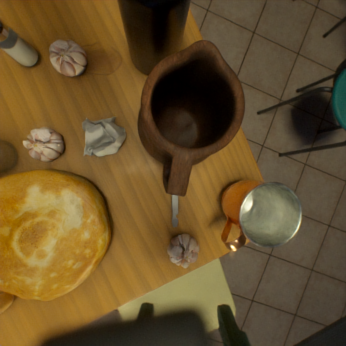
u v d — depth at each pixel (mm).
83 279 322
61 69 324
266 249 1174
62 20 344
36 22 340
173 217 364
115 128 328
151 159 364
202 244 376
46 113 345
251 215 360
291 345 1203
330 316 1222
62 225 312
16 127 341
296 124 1172
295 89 1167
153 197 365
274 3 1143
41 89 343
